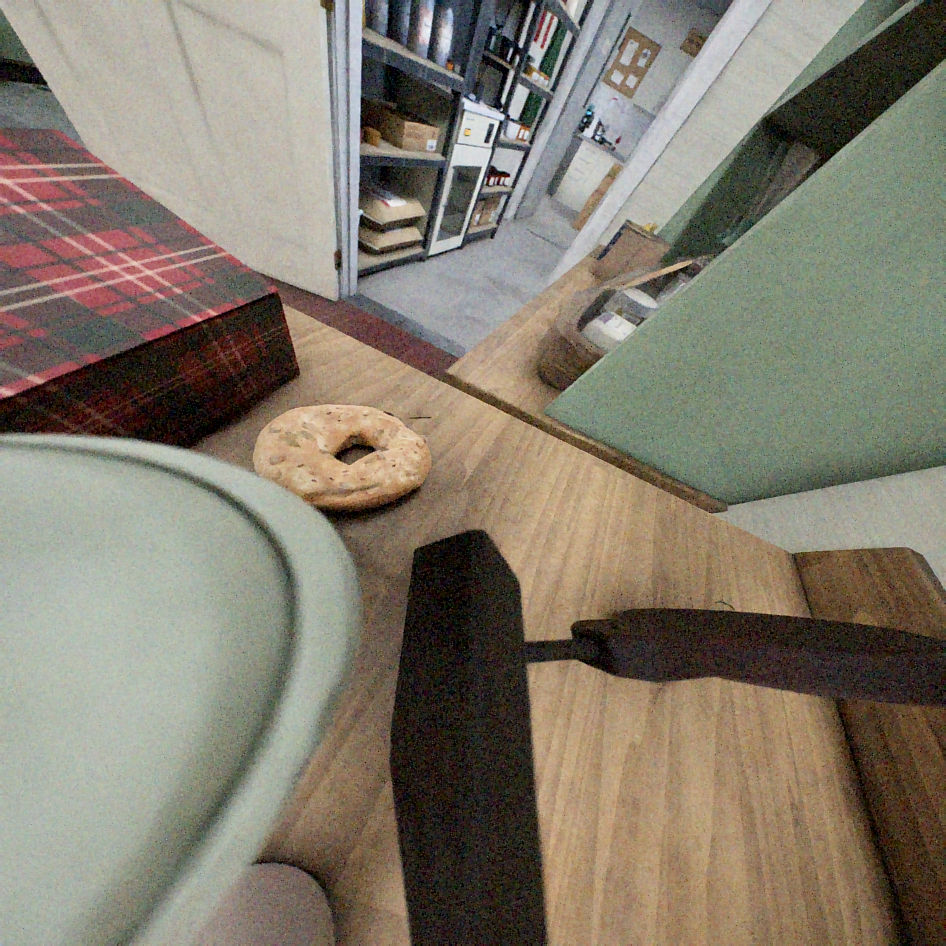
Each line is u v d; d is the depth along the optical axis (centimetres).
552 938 10.3
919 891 14.2
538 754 13.1
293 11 78.2
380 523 16.4
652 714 15.6
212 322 12.3
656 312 23.4
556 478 23.0
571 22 175.8
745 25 62.7
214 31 84.3
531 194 359.5
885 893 14.6
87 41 90.5
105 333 9.8
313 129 98.5
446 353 168.4
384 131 141.8
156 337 10.6
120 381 10.4
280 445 13.9
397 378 23.2
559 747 13.5
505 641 6.7
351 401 20.5
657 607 19.5
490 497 19.9
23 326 8.6
